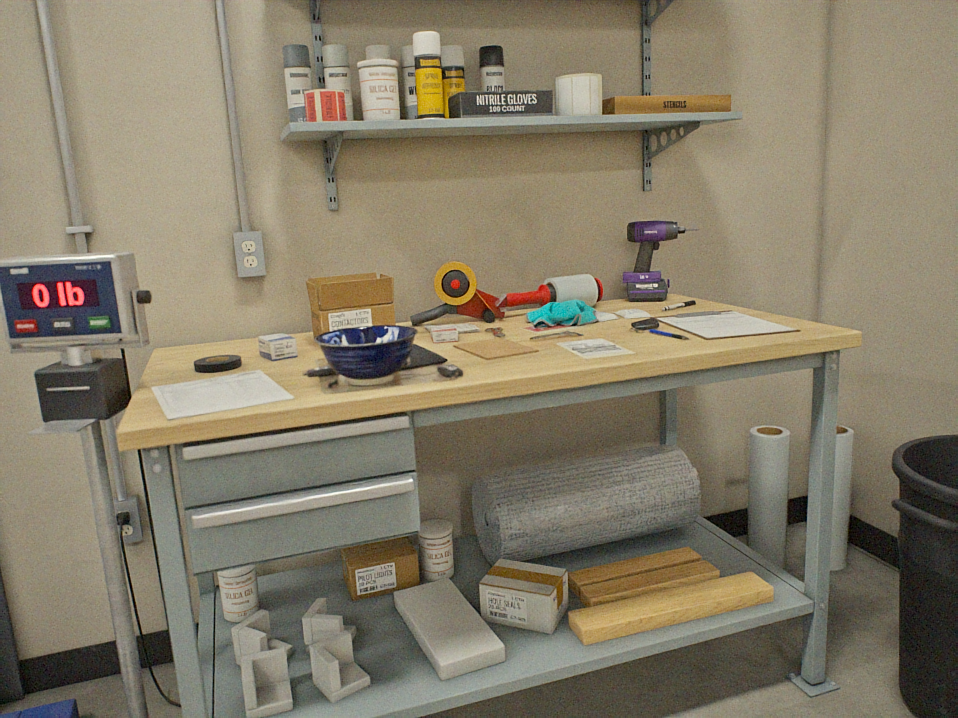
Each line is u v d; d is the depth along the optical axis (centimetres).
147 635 210.7
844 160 244.8
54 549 199.3
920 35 213.8
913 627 172.9
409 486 141.8
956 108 206.1
